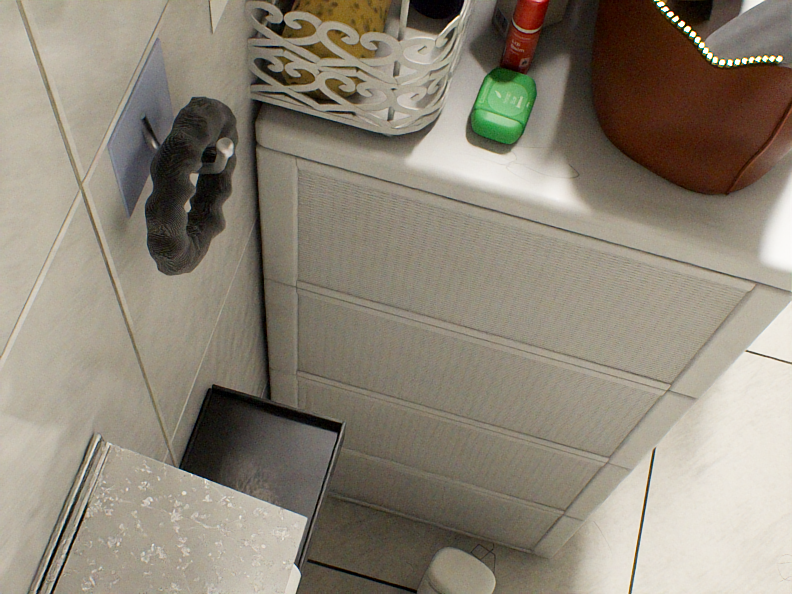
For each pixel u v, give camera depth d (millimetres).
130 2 434
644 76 631
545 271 762
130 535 533
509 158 695
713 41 711
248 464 789
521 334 857
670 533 1421
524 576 1381
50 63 375
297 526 568
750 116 622
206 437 795
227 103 634
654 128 658
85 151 430
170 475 551
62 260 438
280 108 697
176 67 518
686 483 1452
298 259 845
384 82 640
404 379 999
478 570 1191
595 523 1418
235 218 744
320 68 644
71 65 393
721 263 688
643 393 893
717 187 686
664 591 1387
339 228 785
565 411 967
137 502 540
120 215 496
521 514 1260
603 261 730
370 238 786
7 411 424
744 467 1468
